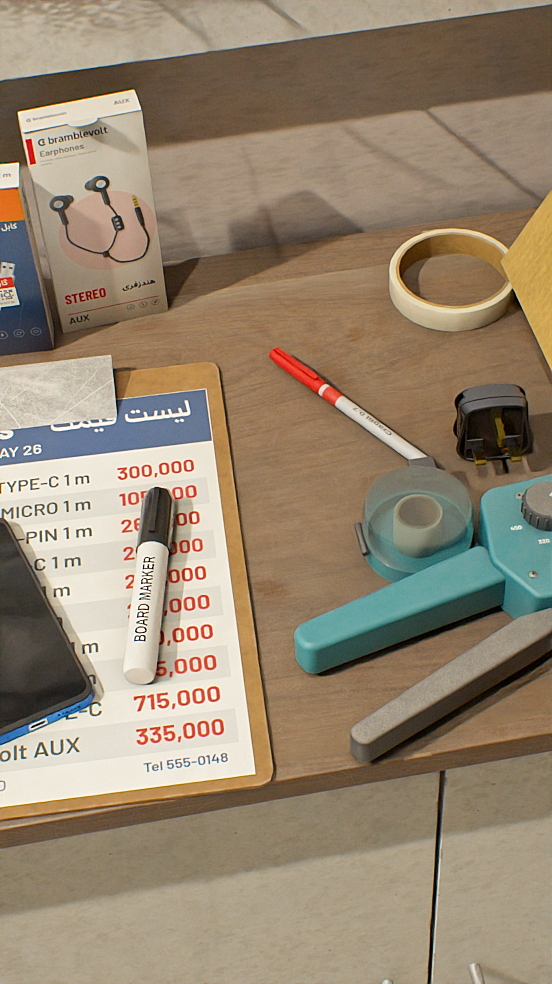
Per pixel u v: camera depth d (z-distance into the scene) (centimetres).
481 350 106.2
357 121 108.8
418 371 105.1
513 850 100.4
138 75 103.1
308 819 92.9
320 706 88.0
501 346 106.3
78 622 92.2
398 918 104.8
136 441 101.6
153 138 106.9
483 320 107.2
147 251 105.7
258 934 102.9
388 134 110.1
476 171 113.9
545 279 101.8
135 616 90.1
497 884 103.6
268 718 87.7
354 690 88.6
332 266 112.5
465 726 86.7
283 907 100.7
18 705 87.4
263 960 105.9
